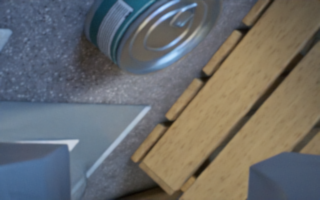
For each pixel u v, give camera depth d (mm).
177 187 730
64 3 500
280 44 659
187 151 720
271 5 661
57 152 117
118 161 748
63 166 124
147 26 518
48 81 560
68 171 131
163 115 731
